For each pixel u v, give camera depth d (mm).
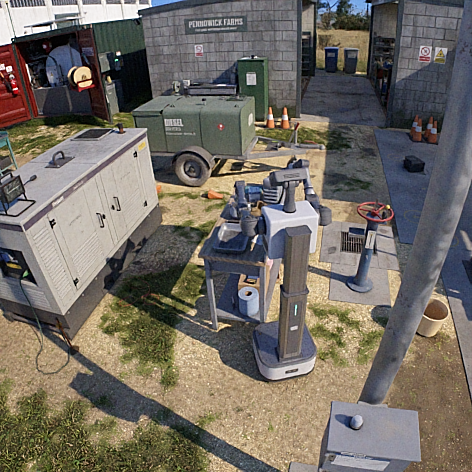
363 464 952
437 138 6851
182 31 7625
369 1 11029
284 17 6910
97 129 3974
